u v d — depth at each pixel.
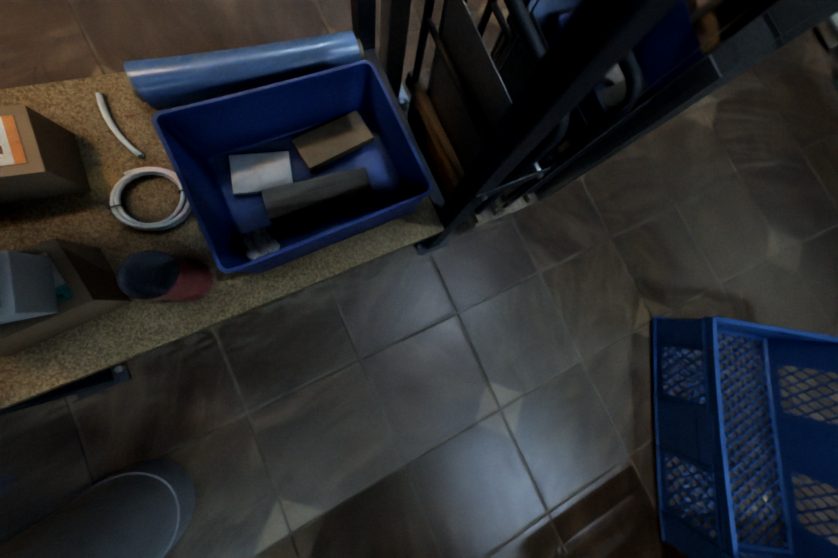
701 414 0.793
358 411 0.771
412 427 0.787
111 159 0.566
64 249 0.475
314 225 0.606
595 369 0.900
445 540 0.761
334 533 0.722
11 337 0.452
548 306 0.905
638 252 0.989
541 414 0.851
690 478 0.892
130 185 0.564
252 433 0.724
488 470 0.803
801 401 0.999
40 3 0.797
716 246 1.044
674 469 0.884
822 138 1.193
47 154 0.499
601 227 0.980
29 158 0.484
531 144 0.344
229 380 0.733
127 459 0.680
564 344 0.895
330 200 0.583
